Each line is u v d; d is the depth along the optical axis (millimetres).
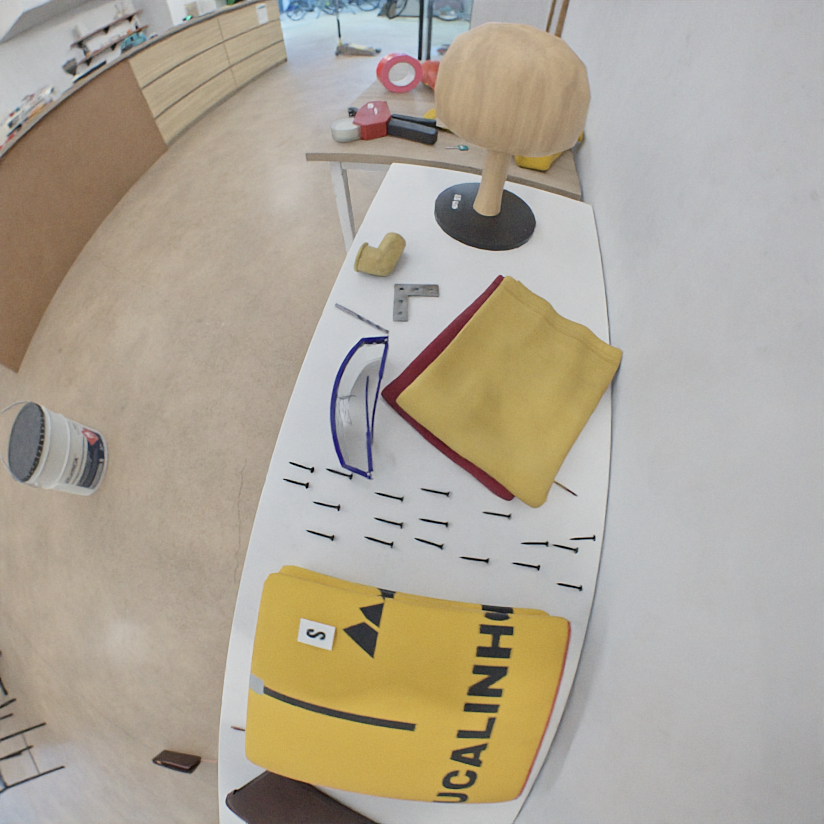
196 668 881
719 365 209
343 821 194
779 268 136
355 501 347
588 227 495
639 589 250
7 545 899
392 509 346
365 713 215
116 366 1261
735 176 163
